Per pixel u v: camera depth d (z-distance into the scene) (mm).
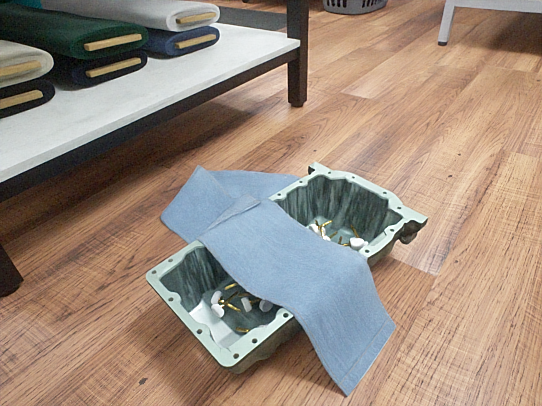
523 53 1712
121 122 753
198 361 577
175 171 1008
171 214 842
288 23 1156
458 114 1231
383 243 614
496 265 711
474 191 897
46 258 764
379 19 2320
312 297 529
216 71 950
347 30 2128
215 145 1114
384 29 2124
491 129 1142
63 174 1015
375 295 601
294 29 1154
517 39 1891
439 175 955
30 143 675
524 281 679
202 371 564
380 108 1284
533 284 673
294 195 751
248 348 473
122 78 934
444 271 704
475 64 1613
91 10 1142
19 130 719
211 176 908
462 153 1036
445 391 529
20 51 747
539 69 1541
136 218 857
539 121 1174
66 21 930
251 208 690
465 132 1132
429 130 1148
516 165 981
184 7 1021
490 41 1879
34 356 592
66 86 902
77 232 824
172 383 551
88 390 546
